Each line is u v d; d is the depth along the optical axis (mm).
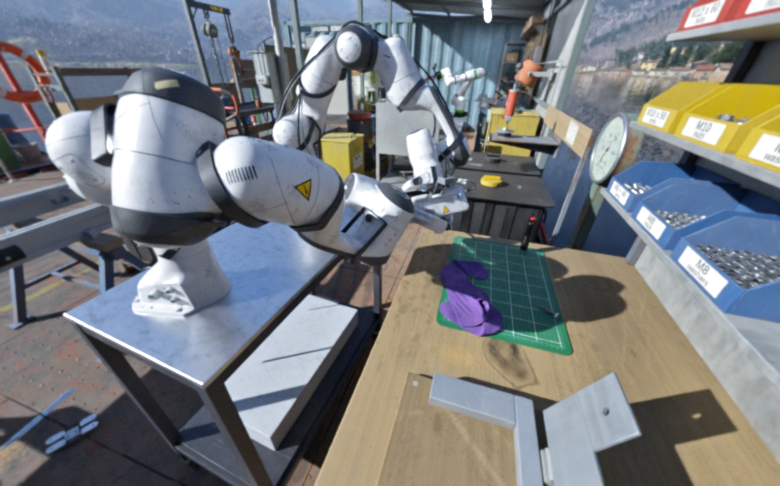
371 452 456
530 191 1902
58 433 1220
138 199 316
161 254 647
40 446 1206
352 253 569
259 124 5483
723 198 591
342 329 1360
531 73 2988
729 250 474
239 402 1058
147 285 688
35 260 2343
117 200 321
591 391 398
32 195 1635
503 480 413
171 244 347
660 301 767
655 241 563
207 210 350
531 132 3130
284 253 937
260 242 994
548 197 1816
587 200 1269
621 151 1027
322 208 408
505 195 1834
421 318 703
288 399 1070
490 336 655
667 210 632
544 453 420
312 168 385
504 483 410
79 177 347
